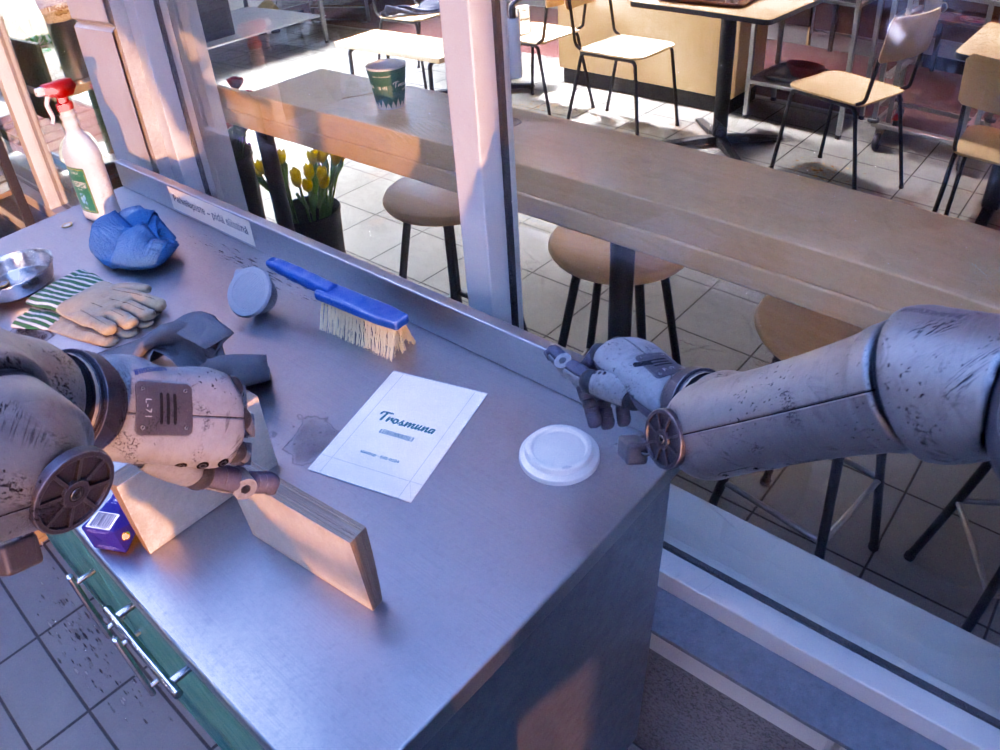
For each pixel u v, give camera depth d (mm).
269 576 755
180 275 1276
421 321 1090
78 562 1387
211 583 751
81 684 1574
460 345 1055
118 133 1634
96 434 419
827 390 399
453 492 836
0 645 1657
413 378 1003
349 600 727
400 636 692
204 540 798
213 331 996
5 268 1307
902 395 346
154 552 787
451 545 776
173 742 1463
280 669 669
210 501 825
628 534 881
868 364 374
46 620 1714
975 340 320
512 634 688
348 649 683
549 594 721
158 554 784
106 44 1460
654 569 1014
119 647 1144
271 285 1115
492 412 940
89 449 322
